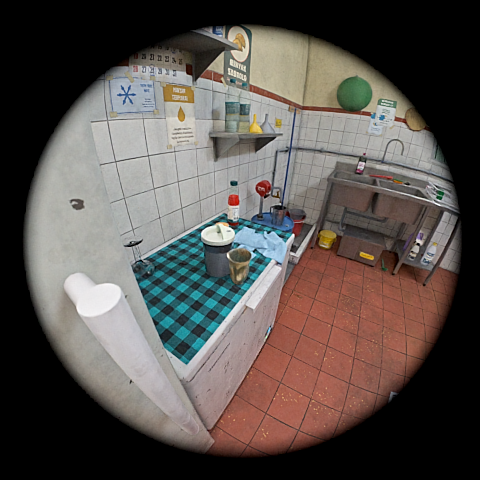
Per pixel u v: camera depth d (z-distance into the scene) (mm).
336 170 2237
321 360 1210
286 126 1944
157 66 653
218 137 1085
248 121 1084
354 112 1928
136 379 114
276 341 1331
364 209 1875
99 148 604
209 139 1063
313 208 2702
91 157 103
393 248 2301
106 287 90
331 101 1993
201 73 795
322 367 1169
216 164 1188
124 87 588
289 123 1989
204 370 500
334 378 1104
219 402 774
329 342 1323
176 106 806
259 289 665
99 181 113
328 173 2388
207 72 874
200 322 524
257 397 1018
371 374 1106
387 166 2001
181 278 669
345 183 1817
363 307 1598
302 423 892
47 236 93
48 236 94
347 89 1750
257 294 645
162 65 668
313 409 955
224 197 1379
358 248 2081
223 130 1137
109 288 90
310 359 1218
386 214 1779
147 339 194
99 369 147
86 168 102
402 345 1265
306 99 2114
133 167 742
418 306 1584
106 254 130
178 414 177
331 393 1027
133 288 161
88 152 100
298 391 1046
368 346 1284
